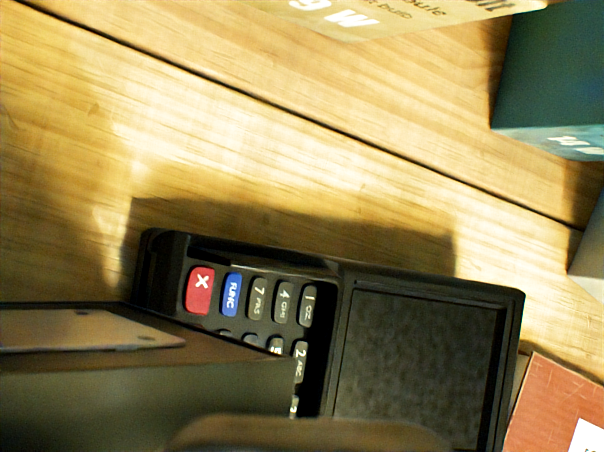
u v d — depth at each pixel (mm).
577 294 499
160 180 364
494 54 458
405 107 429
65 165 343
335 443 121
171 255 345
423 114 435
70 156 344
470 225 455
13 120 332
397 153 432
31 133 336
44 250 340
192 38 369
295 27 395
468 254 455
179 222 369
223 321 352
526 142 467
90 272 350
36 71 336
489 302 405
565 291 494
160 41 361
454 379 402
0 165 330
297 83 397
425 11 342
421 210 437
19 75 332
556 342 492
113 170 353
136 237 360
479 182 457
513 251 472
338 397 374
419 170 436
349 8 357
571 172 492
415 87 432
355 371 378
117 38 355
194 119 371
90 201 349
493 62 458
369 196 420
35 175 337
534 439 466
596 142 434
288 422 138
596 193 504
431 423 397
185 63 369
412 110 432
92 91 347
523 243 475
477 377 408
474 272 458
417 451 119
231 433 125
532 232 479
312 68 400
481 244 459
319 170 405
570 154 474
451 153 446
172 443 126
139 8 356
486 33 455
